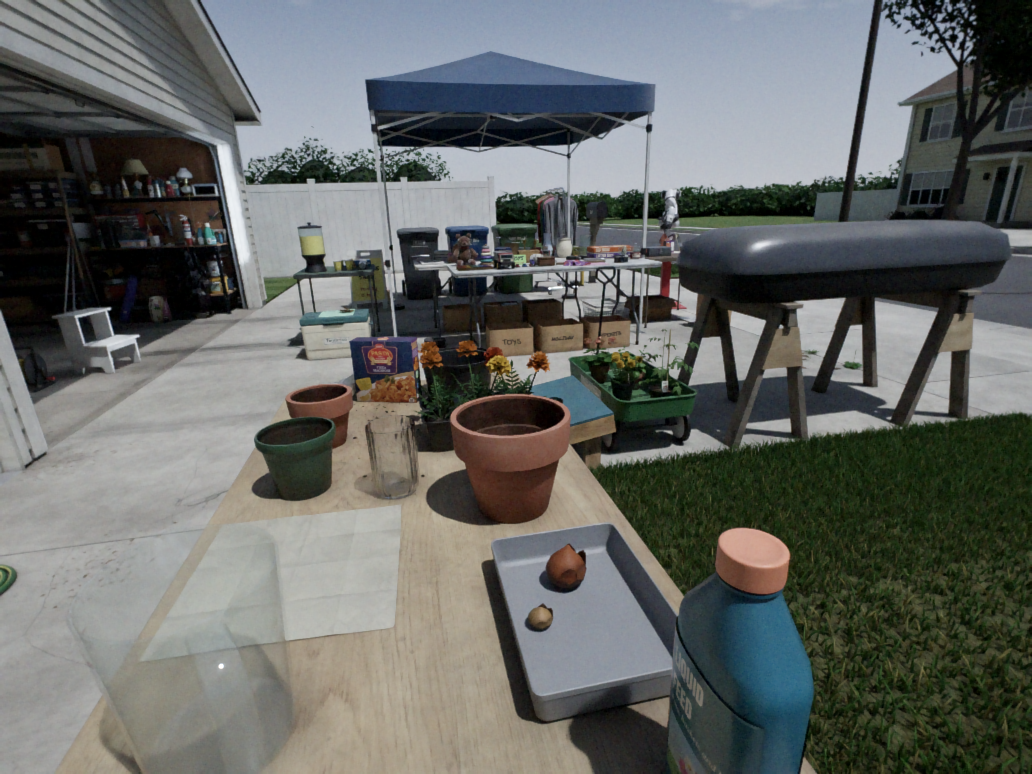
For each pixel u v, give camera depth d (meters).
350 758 0.378
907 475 2.264
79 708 1.381
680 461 2.506
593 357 3.088
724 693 0.269
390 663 0.457
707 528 1.971
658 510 2.064
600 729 0.393
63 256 7.083
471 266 4.446
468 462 0.621
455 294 8.212
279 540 0.634
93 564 1.963
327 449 0.727
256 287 7.374
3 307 6.686
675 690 0.322
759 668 0.257
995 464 2.380
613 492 2.243
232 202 6.985
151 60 4.738
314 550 0.614
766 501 2.171
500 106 4.406
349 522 0.667
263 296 7.695
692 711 0.300
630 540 0.616
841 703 1.292
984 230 2.691
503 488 0.626
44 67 3.280
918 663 1.343
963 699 1.282
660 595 0.481
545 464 0.613
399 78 4.287
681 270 2.905
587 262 4.569
